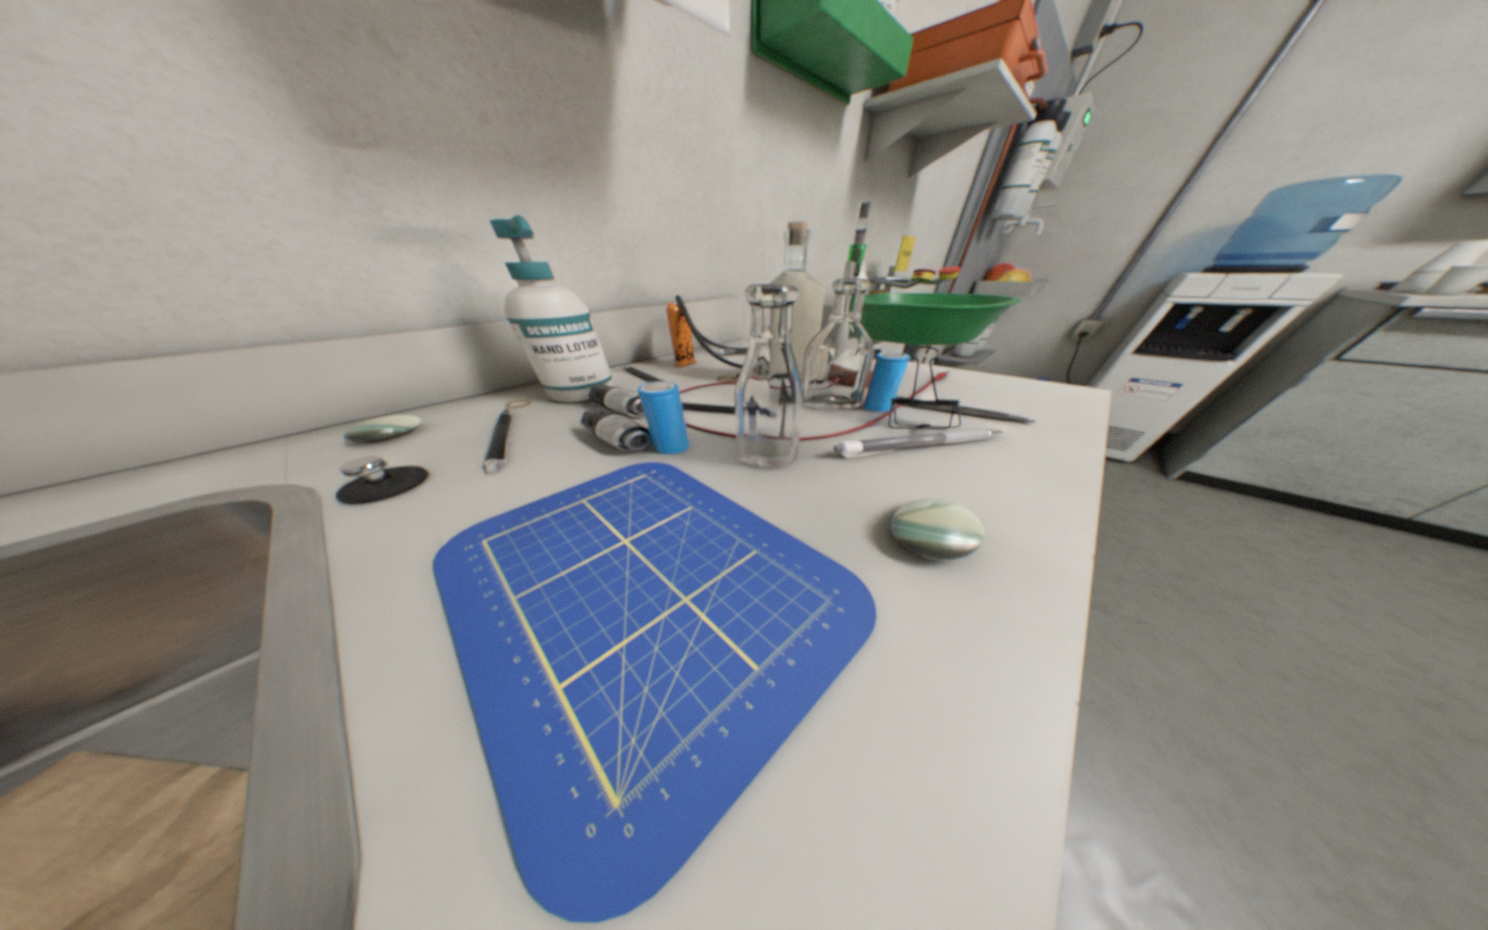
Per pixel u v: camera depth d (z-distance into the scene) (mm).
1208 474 1324
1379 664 768
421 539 171
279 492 209
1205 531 1149
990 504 187
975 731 97
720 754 92
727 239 512
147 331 227
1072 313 1600
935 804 84
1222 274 1104
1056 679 109
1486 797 578
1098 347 1610
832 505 189
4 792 180
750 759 91
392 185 269
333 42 224
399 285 298
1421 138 952
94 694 200
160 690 218
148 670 211
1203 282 1124
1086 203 1390
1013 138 1052
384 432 265
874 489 202
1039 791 86
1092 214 1396
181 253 222
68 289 203
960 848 78
